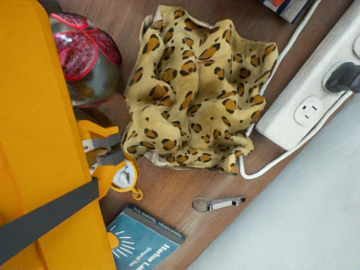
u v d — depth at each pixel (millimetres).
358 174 208
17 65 78
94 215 111
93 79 138
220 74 166
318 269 195
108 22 184
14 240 64
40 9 89
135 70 168
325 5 196
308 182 253
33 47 85
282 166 272
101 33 141
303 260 210
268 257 246
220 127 189
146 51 155
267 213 282
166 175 259
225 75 172
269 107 234
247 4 189
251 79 192
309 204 237
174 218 291
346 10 200
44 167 86
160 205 279
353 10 187
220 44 152
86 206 106
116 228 275
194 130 221
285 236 241
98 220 114
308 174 259
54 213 82
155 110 167
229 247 310
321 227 212
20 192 76
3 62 74
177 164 218
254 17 194
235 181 274
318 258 199
